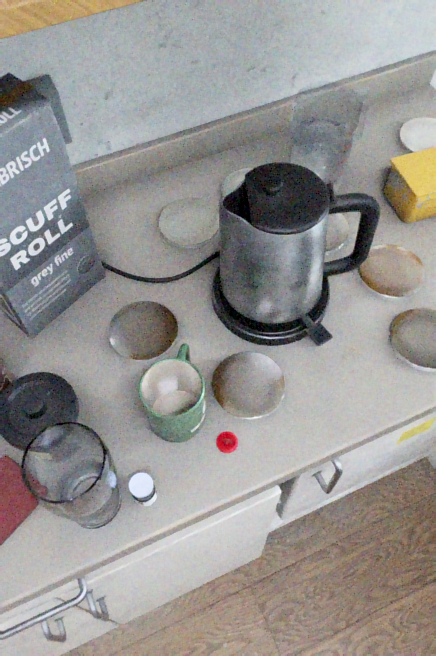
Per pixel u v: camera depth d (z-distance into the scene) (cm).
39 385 68.4
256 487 71.5
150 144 94.4
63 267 78.5
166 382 74.9
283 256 68.1
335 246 89.3
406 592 146.8
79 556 67.6
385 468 127.6
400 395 77.4
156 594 119.9
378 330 82.6
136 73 84.6
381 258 87.9
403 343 80.3
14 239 68.1
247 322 80.2
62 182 69.0
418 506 157.7
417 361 78.8
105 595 97.0
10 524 68.7
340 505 158.2
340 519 156.3
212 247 90.9
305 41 92.8
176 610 145.6
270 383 77.5
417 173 88.4
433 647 140.5
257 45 89.5
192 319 84.1
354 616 144.2
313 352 80.9
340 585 147.9
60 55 77.6
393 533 154.2
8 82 62.4
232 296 78.9
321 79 100.8
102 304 85.7
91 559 67.4
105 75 82.7
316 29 91.8
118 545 68.1
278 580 148.7
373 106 107.3
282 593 147.2
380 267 87.0
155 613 145.3
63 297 82.6
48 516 70.0
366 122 105.1
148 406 73.6
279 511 124.1
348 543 153.1
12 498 70.3
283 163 70.2
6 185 62.5
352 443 74.2
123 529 69.1
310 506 126.1
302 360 80.3
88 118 87.2
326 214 67.0
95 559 67.4
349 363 80.0
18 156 61.6
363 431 74.9
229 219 68.2
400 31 99.6
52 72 79.0
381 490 160.1
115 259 89.9
